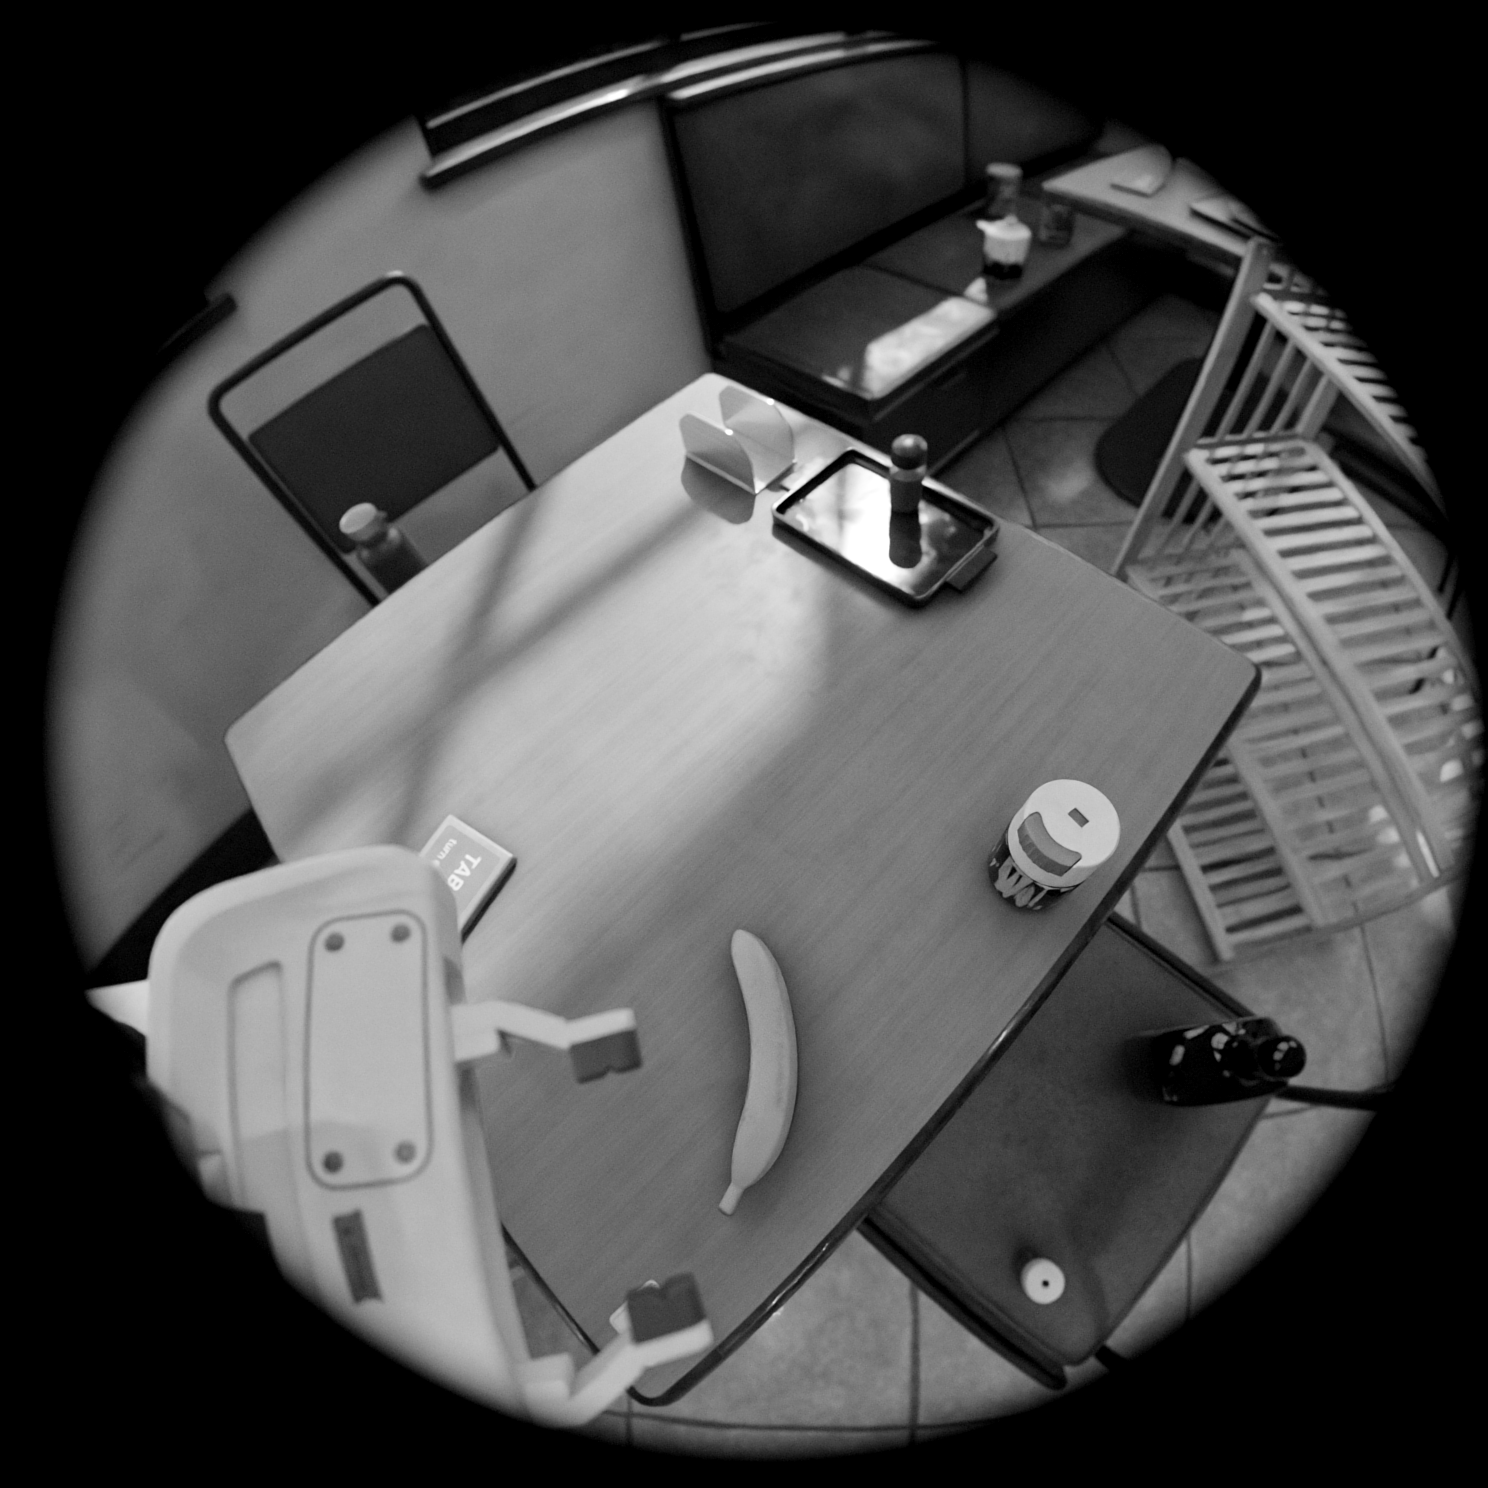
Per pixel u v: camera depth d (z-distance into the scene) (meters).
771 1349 0.851
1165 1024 0.610
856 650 0.568
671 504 0.689
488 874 0.493
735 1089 0.412
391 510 0.929
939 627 0.570
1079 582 0.576
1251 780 0.875
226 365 0.788
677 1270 0.363
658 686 0.575
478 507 1.265
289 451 0.797
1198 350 1.864
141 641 0.917
